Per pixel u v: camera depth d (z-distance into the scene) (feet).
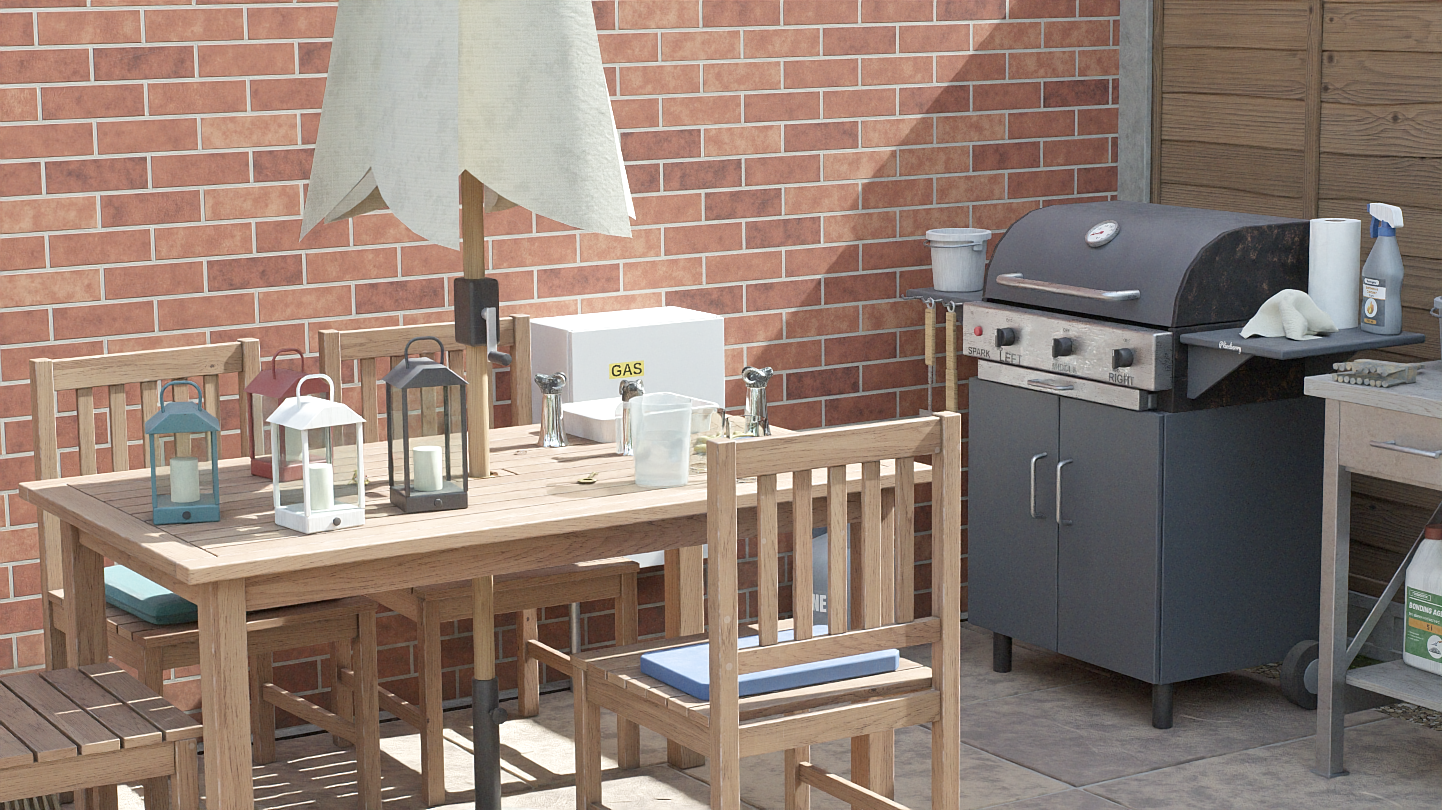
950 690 14.965
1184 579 18.810
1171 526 18.677
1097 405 19.026
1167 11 22.226
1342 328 18.623
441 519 14.657
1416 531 20.418
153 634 16.204
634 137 20.165
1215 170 21.912
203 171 18.384
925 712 14.928
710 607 14.167
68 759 13.917
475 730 16.135
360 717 17.096
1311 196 20.937
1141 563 18.786
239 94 18.448
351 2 15.166
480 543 14.422
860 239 21.400
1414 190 20.096
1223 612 19.053
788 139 20.906
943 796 15.044
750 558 21.245
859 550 16.123
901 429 14.579
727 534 14.054
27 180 17.739
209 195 18.430
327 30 18.731
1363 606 20.884
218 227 18.496
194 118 18.298
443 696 19.933
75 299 18.022
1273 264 18.861
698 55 20.368
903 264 21.660
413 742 18.972
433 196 14.715
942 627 14.888
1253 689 20.057
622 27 19.984
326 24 18.721
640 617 20.767
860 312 21.496
